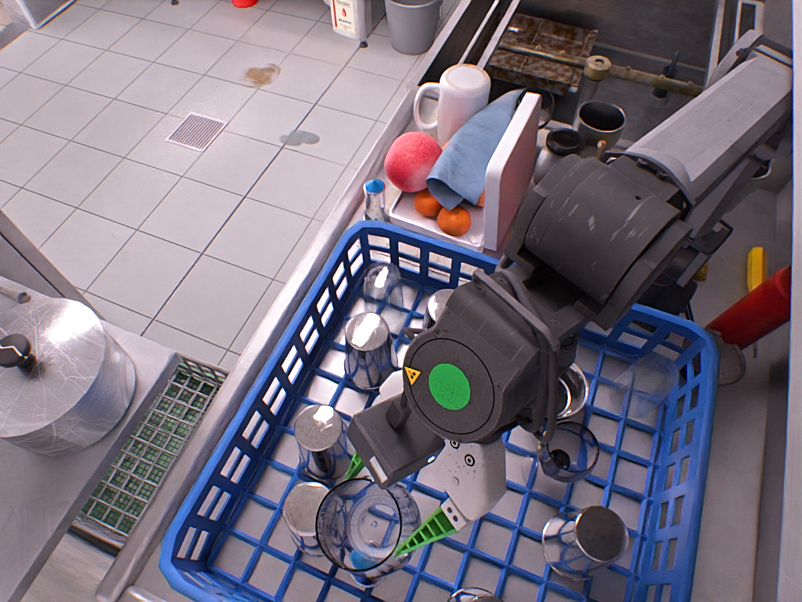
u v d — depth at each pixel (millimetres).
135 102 2363
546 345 221
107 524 1328
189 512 535
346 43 2568
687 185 269
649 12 1307
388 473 286
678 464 594
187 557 551
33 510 535
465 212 805
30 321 550
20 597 507
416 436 304
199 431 658
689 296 689
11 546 517
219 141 2215
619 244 241
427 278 775
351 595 580
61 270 1878
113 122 2295
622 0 1310
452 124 897
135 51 2572
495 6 1161
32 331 542
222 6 2770
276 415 668
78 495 544
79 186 2095
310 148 2182
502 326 229
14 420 494
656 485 629
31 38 2662
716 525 610
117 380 564
